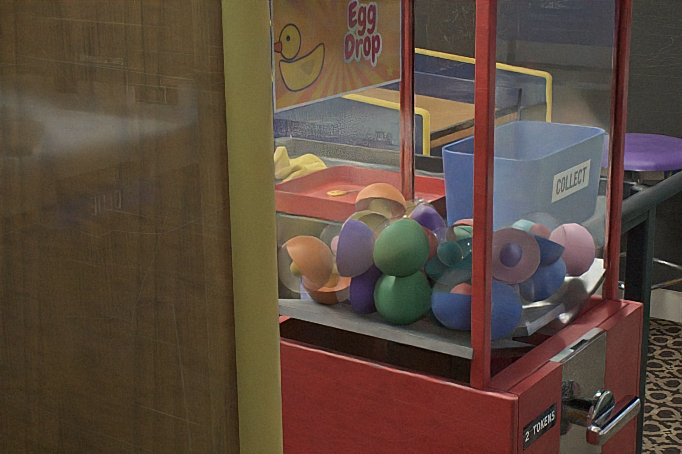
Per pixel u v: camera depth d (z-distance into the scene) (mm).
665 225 3762
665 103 3671
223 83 460
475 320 923
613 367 1082
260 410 492
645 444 2990
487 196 893
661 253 3791
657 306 3836
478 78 873
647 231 1874
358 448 1020
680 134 3666
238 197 469
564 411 1005
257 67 456
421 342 953
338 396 1020
